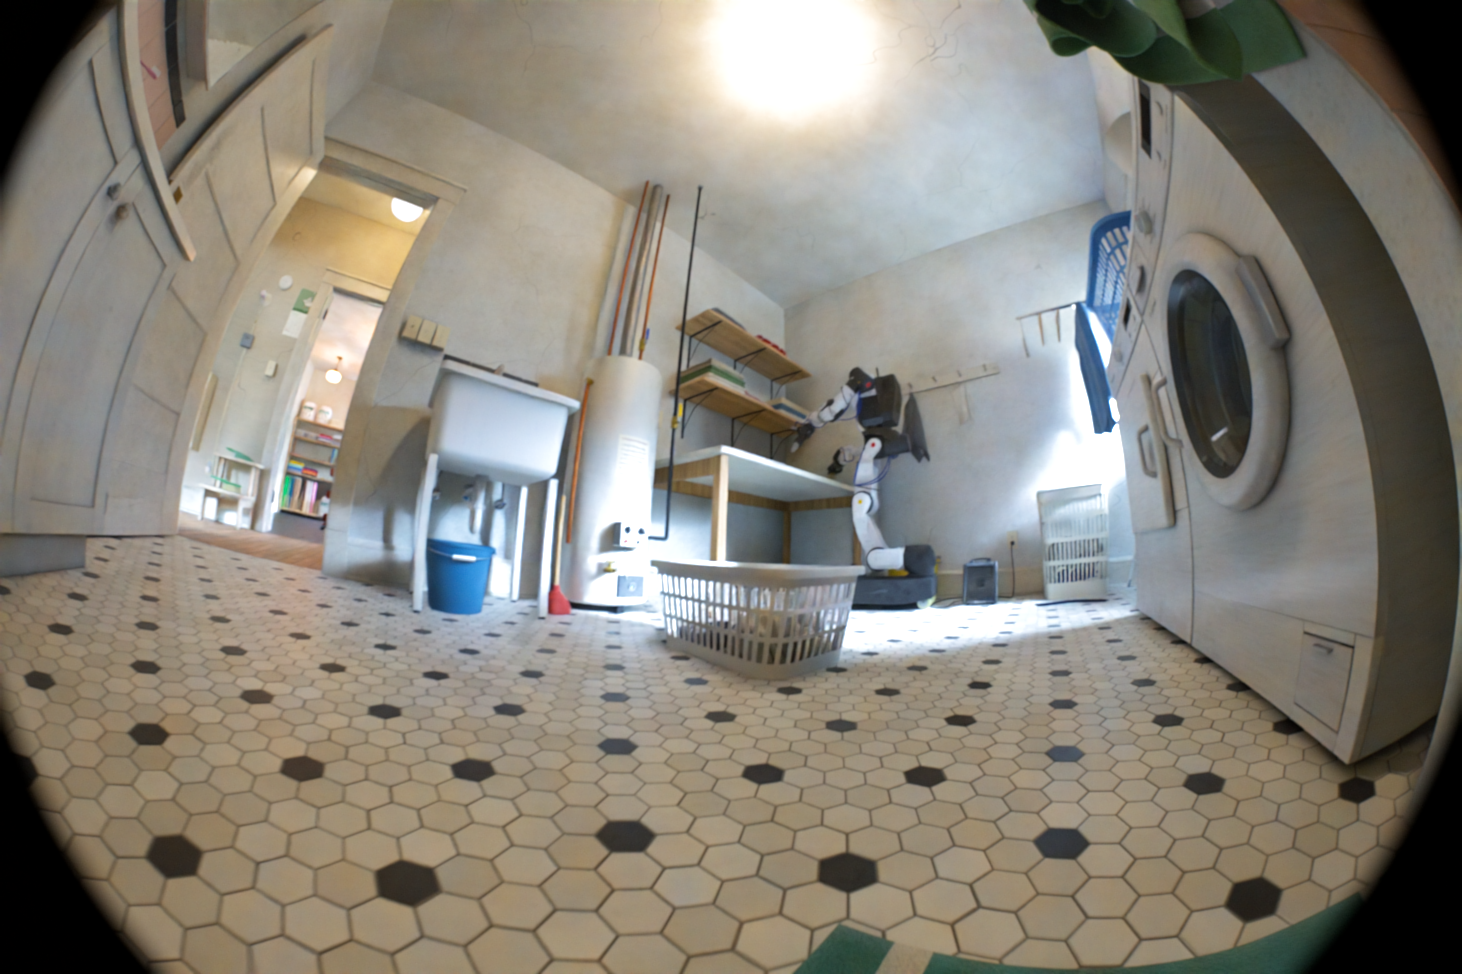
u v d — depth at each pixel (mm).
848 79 1575
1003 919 108
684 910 171
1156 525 676
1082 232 1951
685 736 516
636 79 1628
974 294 2588
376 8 617
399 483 1406
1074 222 1995
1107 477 1744
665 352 2726
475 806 247
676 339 2822
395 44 950
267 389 1635
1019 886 135
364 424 1293
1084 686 496
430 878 131
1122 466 1679
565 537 1700
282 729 197
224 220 496
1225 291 223
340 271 2062
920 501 2649
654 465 2008
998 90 1371
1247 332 197
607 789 343
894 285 3123
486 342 1800
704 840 268
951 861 195
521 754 380
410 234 2563
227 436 1350
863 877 201
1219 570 351
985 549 2243
